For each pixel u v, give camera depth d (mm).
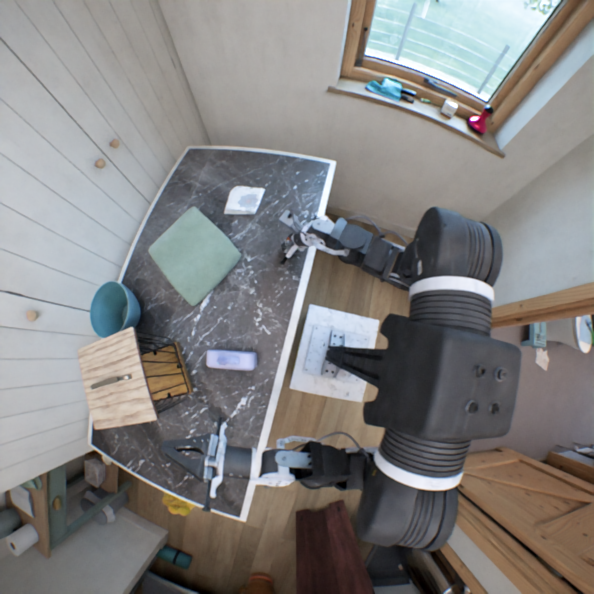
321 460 296
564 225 468
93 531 668
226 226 698
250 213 700
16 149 212
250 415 572
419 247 234
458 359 135
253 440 554
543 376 1258
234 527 1029
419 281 211
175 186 742
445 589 471
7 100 149
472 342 138
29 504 355
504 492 595
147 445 532
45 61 171
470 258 181
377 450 191
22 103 178
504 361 134
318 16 365
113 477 917
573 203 419
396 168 969
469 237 180
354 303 1405
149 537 852
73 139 342
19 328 321
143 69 425
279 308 641
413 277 246
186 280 594
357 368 444
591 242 357
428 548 107
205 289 619
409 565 746
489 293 166
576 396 1181
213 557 937
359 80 649
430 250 201
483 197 885
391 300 1413
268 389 590
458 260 180
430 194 1052
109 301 579
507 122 520
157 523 989
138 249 682
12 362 297
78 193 433
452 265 182
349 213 1479
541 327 1217
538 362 1290
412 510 129
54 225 385
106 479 906
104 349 369
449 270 183
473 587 285
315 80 616
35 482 395
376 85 615
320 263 1461
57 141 300
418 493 140
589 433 1057
